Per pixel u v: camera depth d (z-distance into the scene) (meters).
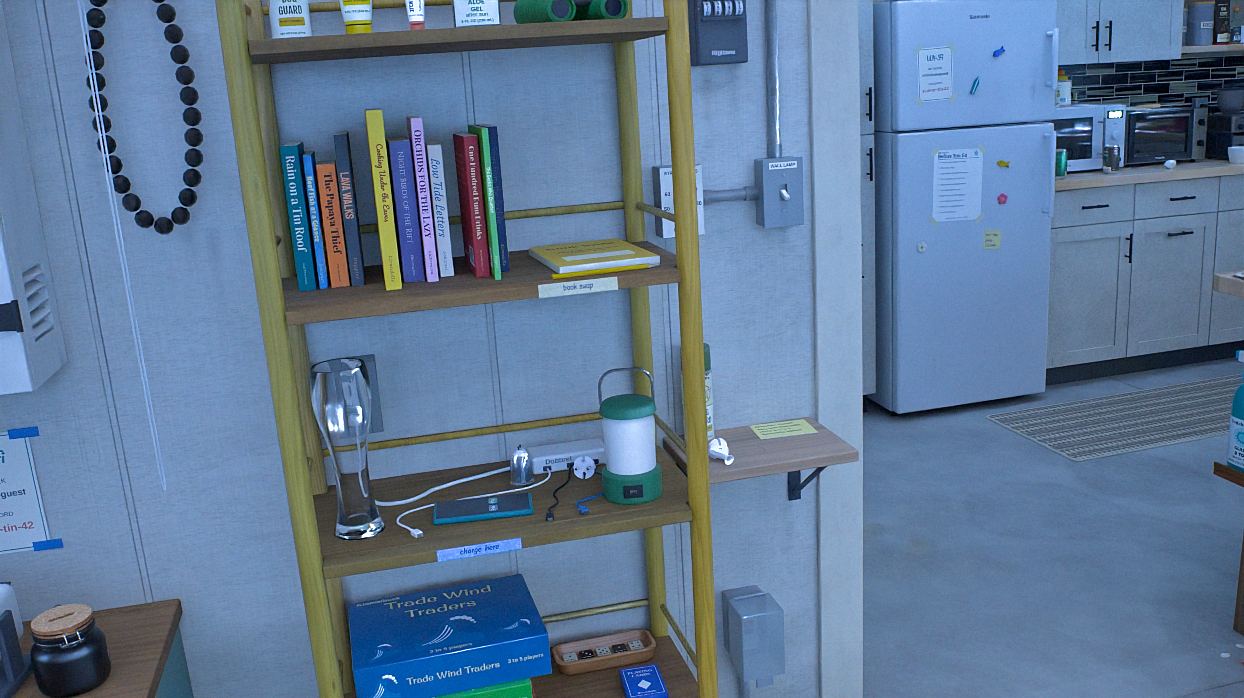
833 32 1.758
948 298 4.170
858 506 1.978
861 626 2.042
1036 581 2.887
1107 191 4.366
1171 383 4.517
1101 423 4.073
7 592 1.469
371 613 1.686
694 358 1.489
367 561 1.438
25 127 1.507
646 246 1.675
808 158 1.812
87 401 1.614
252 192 1.295
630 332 1.805
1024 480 3.588
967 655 2.549
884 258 4.186
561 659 1.836
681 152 1.418
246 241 1.619
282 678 1.793
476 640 1.583
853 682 2.068
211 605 1.734
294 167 1.437
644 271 1.457
